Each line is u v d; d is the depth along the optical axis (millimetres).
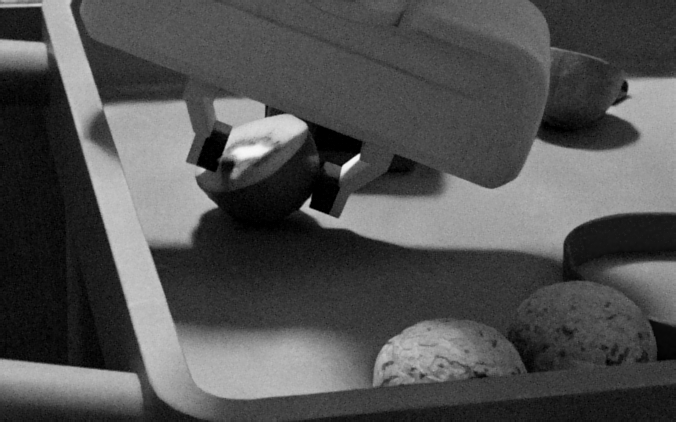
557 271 763
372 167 757
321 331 704
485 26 705
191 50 729
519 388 567
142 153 851
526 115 722
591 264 771
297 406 550
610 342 651
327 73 728
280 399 553
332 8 698
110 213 665
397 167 843
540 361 654
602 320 655
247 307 719
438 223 799
